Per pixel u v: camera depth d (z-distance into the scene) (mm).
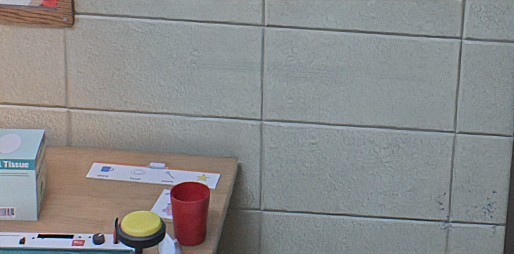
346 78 3038
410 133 3084
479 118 3071
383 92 3049
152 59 3022
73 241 2685
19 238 2688
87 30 2999
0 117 3070
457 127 3079
